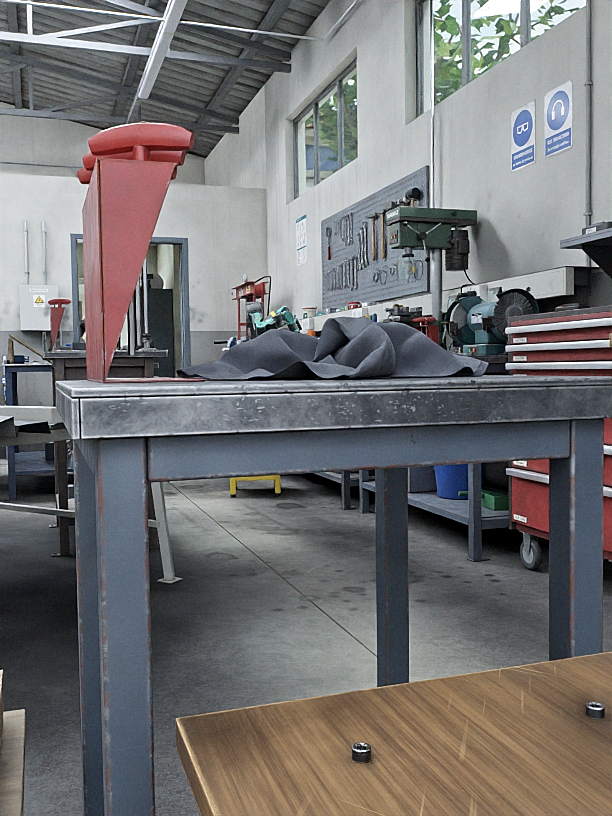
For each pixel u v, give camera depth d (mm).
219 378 685
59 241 7617
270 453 521
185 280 8007
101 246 617
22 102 10248
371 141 5664
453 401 545
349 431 538
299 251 7266
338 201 6308
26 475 6315
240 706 1933
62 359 3499
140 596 498
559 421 591
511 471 3147
